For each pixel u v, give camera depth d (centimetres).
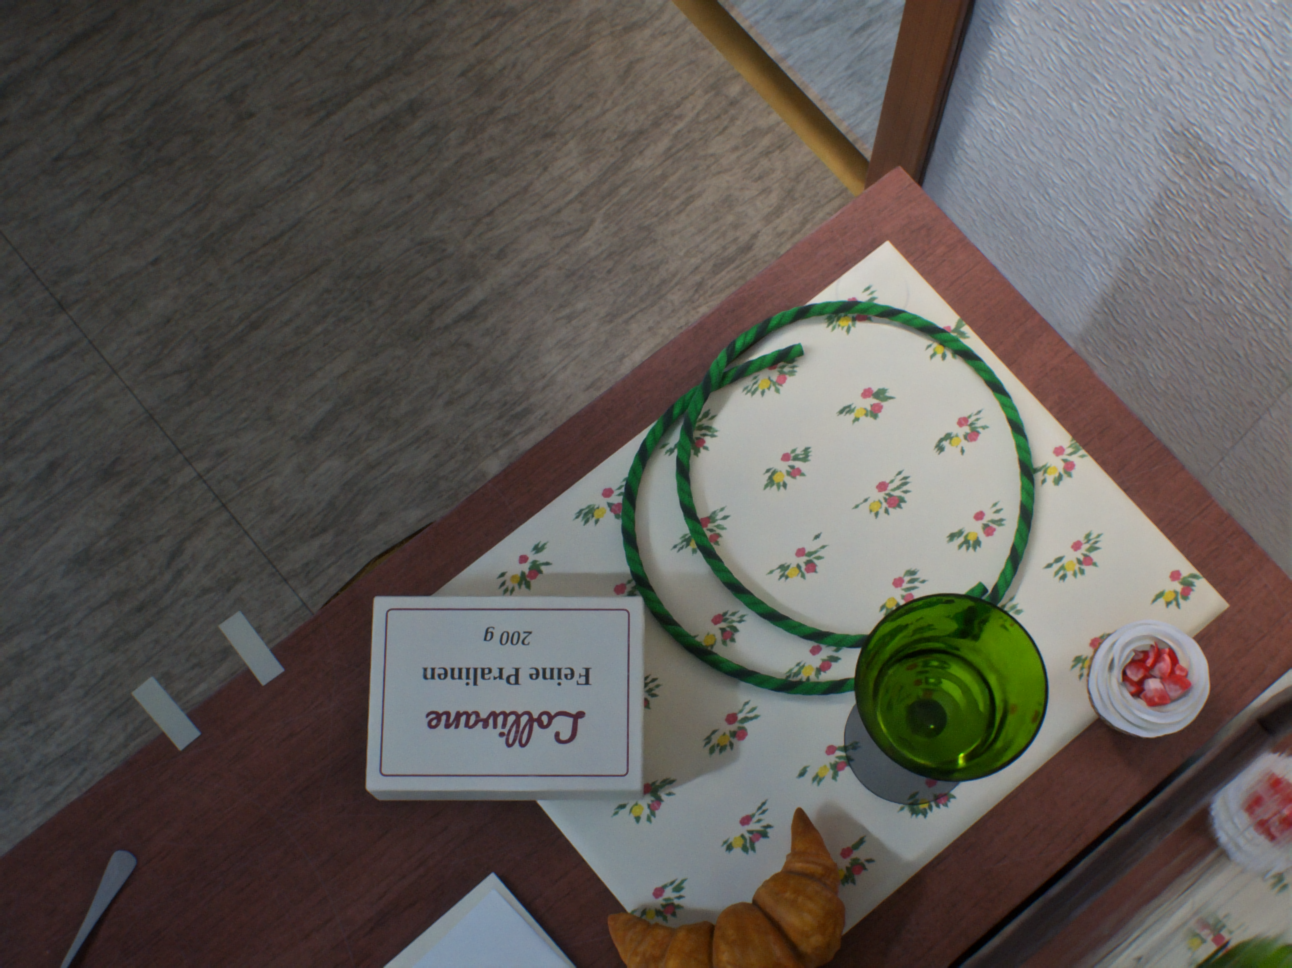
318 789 114.2
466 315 209.0
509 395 206.8
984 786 114.5
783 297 122.2
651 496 118.9
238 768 114.5
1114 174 159.4
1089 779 114.7
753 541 118.2
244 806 113.9
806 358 121.2
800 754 114.9
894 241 123.3
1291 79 130.7
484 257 210.7
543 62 216.7
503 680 111.3
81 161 213.2
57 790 195.8
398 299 209.4
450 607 112.4
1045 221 175.6
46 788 195.8
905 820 114.0
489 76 216.2
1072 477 119.4
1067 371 121.1
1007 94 165.3
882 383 120.8
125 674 198.8
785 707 115.6
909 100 177.9
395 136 214.3
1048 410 120.5
